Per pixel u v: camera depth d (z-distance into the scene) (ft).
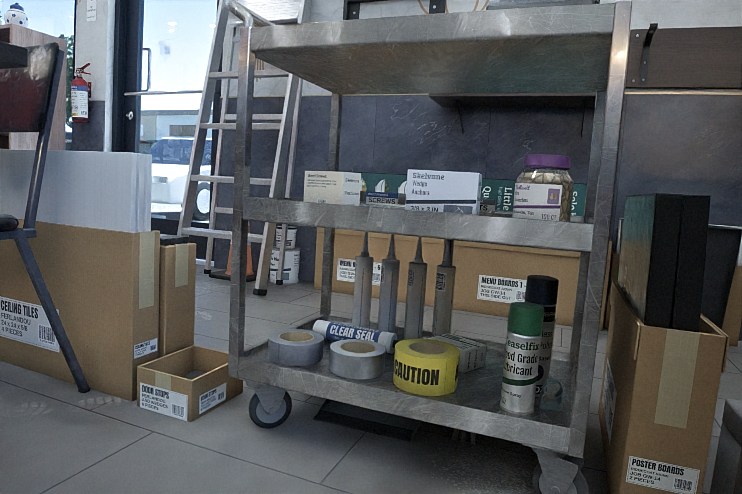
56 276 4.213
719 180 6.960
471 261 7.785
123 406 3.891
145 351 4.070
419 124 8.539
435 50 3.023
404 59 3.279
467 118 8.229
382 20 2.945
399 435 3.711
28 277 4.356
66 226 4.120
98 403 3.908
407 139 8.637
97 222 4.019
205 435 3.539
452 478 3.192
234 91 9.933
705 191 7.036
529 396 2.994
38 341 4.368
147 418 3.726
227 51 9.929
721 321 5.932
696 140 7.031
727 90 6.871
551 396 3.301
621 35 2.474
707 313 5.948
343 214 3.132
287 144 8.302
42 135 3.637
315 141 9.299
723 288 5.856
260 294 7.957
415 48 3.009
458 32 2.786
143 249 3.954
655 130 7.219
